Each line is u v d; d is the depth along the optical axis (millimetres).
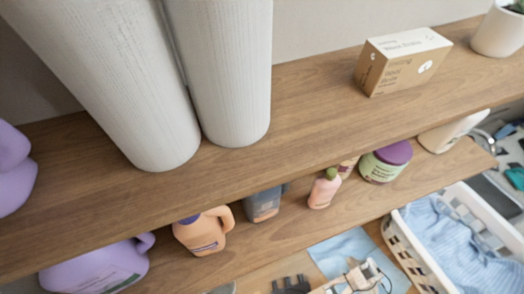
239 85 315
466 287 779
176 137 356
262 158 410
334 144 428
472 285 839
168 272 626
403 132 444
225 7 233
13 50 373
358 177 796
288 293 914
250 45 278
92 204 360
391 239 1048
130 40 231
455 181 785
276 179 388
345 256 1009
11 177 342
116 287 565
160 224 359
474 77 541
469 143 880
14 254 320
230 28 251
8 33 356
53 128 453
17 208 352
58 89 438
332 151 419
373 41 459
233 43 266
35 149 424
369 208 730
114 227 339
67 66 229
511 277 821
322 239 676
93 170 397
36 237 332
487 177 1347
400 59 435
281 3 469
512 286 807
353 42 619
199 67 293
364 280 673
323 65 571
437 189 768
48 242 328
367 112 476
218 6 231
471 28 672
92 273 460
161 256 650
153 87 279
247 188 377
